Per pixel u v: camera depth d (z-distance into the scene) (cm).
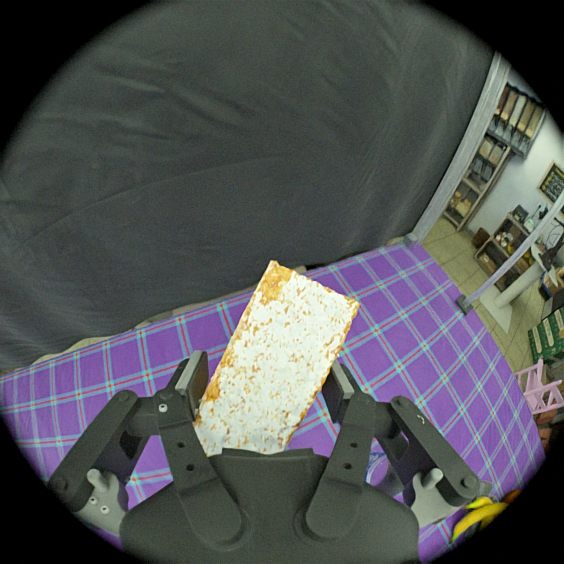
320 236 49.2
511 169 149.5
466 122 33.7
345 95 23.5
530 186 133.4
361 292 53.6
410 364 42.9
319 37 15.1
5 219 11.1
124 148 17.3
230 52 14.0
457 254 210.1
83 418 27.1
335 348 10.3
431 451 5.1
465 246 223.9
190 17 8.7
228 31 11.7
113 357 36.7
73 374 31.8
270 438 9.5
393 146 35.4
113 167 18.2
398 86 23.4
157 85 13.6
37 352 29.4
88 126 12.7
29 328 23.6
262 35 13.4
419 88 24.6
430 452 5.1
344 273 56.7
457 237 232.7
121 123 14.8
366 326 48.0
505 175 161.2
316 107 24.2
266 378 9.9
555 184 98.3
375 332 47.2
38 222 15.4
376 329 47.7
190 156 22.4
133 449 5.8
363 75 20.9
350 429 6.2
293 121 25.0
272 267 10.8
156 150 19.5
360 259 60.5
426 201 56.9
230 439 9.4
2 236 11.9
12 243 13.7
